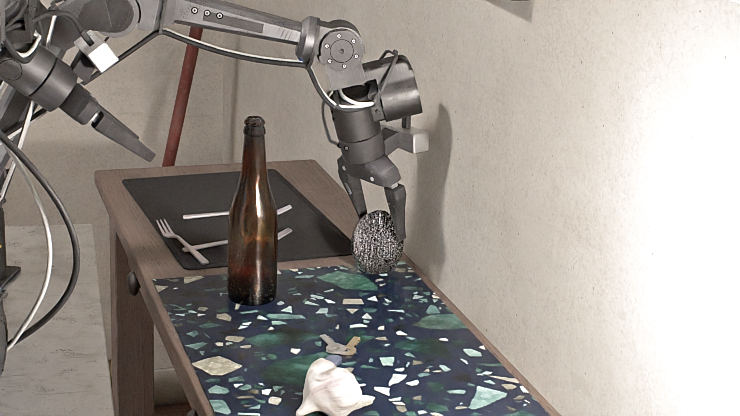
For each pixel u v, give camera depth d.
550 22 1.496
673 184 1.274
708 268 1.226
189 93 2.803
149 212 2.053
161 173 2.242
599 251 1.420
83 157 3.031
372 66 1.745
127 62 2.996
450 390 1.534
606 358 1.420
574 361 1.490
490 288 1.698
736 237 1.181
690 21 1.230
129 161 3.065
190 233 1.974
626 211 1.361
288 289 1.794
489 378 1.567
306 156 2.457
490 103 1.664
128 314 2.254
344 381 1.435
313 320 1.702
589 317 1.450
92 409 1.472
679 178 1.263
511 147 1.614
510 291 1.641
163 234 1.959
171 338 1.640
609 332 1.410
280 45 2.582
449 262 1.824
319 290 1.795
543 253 1.548
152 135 3.062
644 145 1.320
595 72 1.405
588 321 1.453
